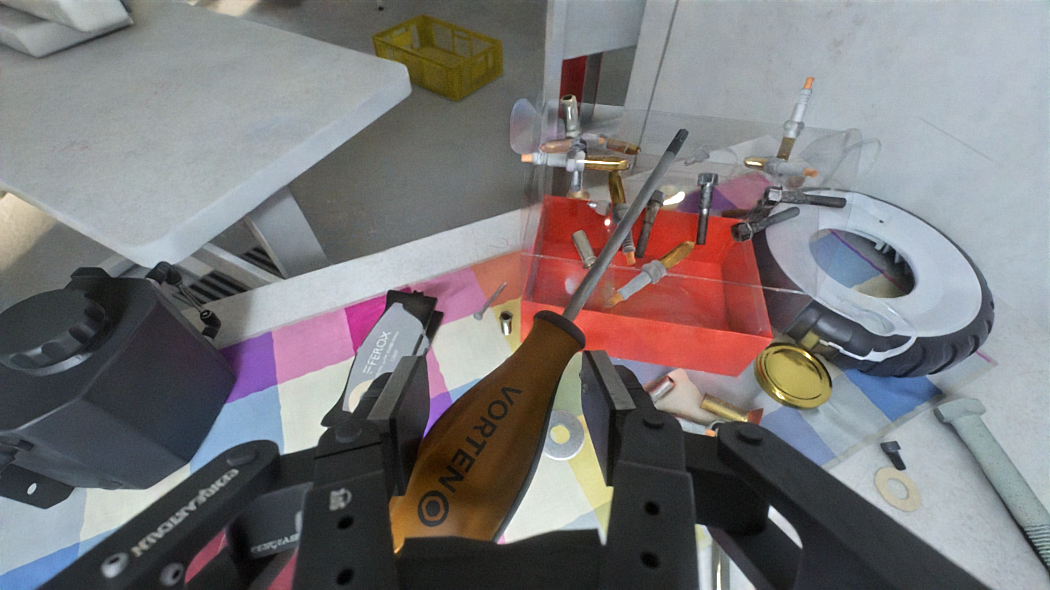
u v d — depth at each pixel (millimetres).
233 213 579
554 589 56
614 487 66
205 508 69
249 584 77
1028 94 477
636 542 56
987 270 561
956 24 512
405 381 112
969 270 434
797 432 379
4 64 770
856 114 643
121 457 299
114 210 540
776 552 82
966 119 531
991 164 524
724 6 784
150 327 304
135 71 764
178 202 551
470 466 108
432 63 2114
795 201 297
